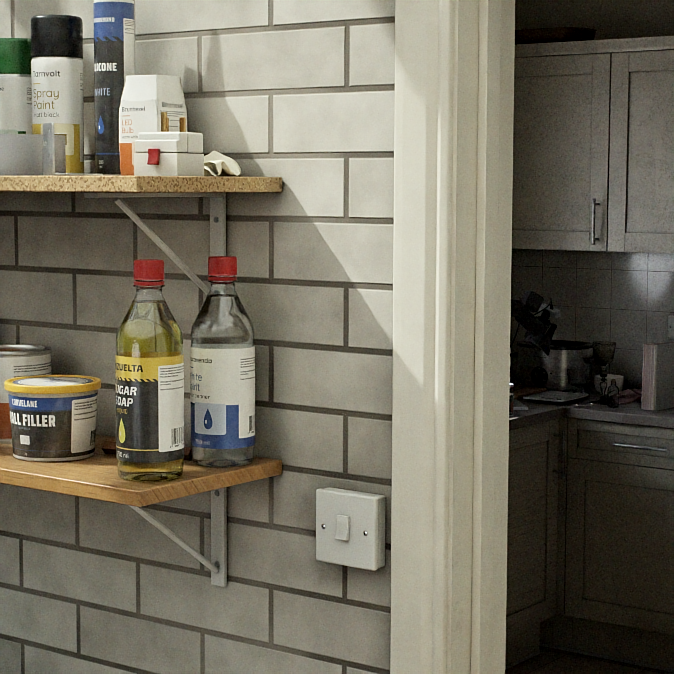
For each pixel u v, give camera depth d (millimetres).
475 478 1797
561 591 5686
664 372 5530
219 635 1995
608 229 5769
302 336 1879
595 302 6150
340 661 1882
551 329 5661
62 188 1747
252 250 1915
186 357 1993
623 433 5491
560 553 5677
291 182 1871
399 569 1796
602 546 5582
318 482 1881
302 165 1860
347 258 1831
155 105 1877
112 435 2082
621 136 5710
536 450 5507
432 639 1787
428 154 1736
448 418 1760
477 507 1798
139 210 2023
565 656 5696
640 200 5693
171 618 2043
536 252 6290
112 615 2108
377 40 1783
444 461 1760
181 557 2024
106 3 1916
